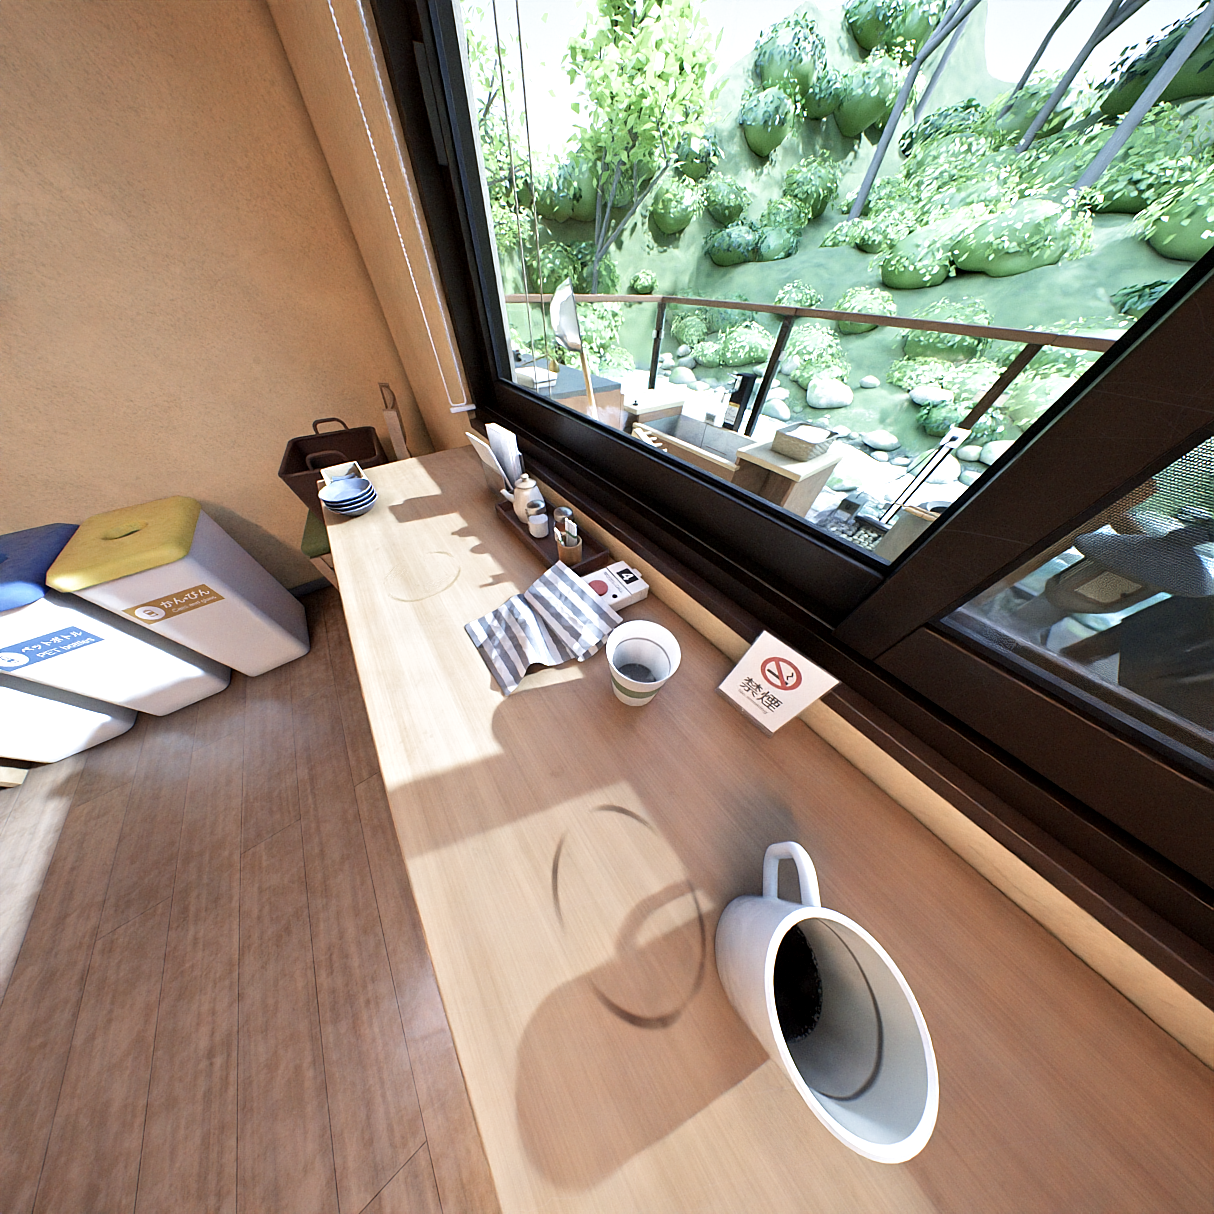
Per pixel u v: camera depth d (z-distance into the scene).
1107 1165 0.151
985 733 0.218
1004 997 0.192
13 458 0.756
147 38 0.568
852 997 0.167
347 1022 0.597
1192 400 0.112
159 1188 0.468
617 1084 0.169
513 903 0.221
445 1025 0.601
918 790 0.252
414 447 1.325
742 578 0.339
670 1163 0.152
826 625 0.296
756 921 0.175
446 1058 0.573
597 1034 0.181
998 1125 0.160
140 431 0.857
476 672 0.351
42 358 0.702
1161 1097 0.165
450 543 0.514
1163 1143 0.155
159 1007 0.596
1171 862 0.173
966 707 0.221
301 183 0.769
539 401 0.586
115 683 0.867
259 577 1.111
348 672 1.147
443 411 0.944
